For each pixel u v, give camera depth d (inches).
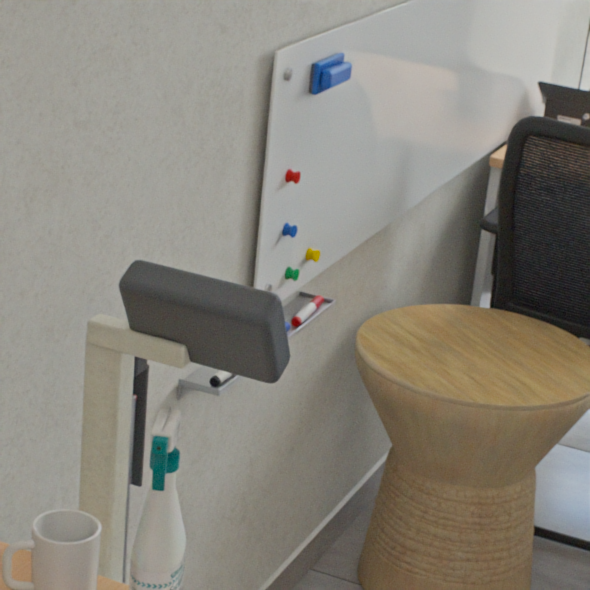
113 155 81.85
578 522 142.72
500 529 122.41
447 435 116.18
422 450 119.31
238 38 92.54
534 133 127.40
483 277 151.87
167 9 83.30
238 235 99.97
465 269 155.11
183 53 86.37
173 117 87.23
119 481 73.93
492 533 122.19
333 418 127.55
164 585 65.73
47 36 72.86
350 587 128.78
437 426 115.80
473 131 142.25
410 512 123.05
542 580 132.51
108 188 82.26
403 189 126.95
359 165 115.55
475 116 141.65
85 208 80.49
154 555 65.34
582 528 141.72
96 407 72.27
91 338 70.81
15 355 77.57
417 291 141.15
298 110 101.82
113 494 73.74
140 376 74.29
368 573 127.79
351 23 106.96
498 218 133.12
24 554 73.49
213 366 69.32
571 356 123.18
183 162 89.86
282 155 101.20
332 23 105.89
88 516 70.05
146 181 86.13
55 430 83.46
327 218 111.99
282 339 67.60
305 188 106.48
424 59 123.72
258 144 99.31
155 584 65.58
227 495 109.59
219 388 96.68
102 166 81.05
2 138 71.51
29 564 72.71
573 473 151.96
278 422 115.59
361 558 130.07
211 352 68.56
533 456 119.24
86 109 78.01
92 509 74.45
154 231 88.61
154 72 83.76
